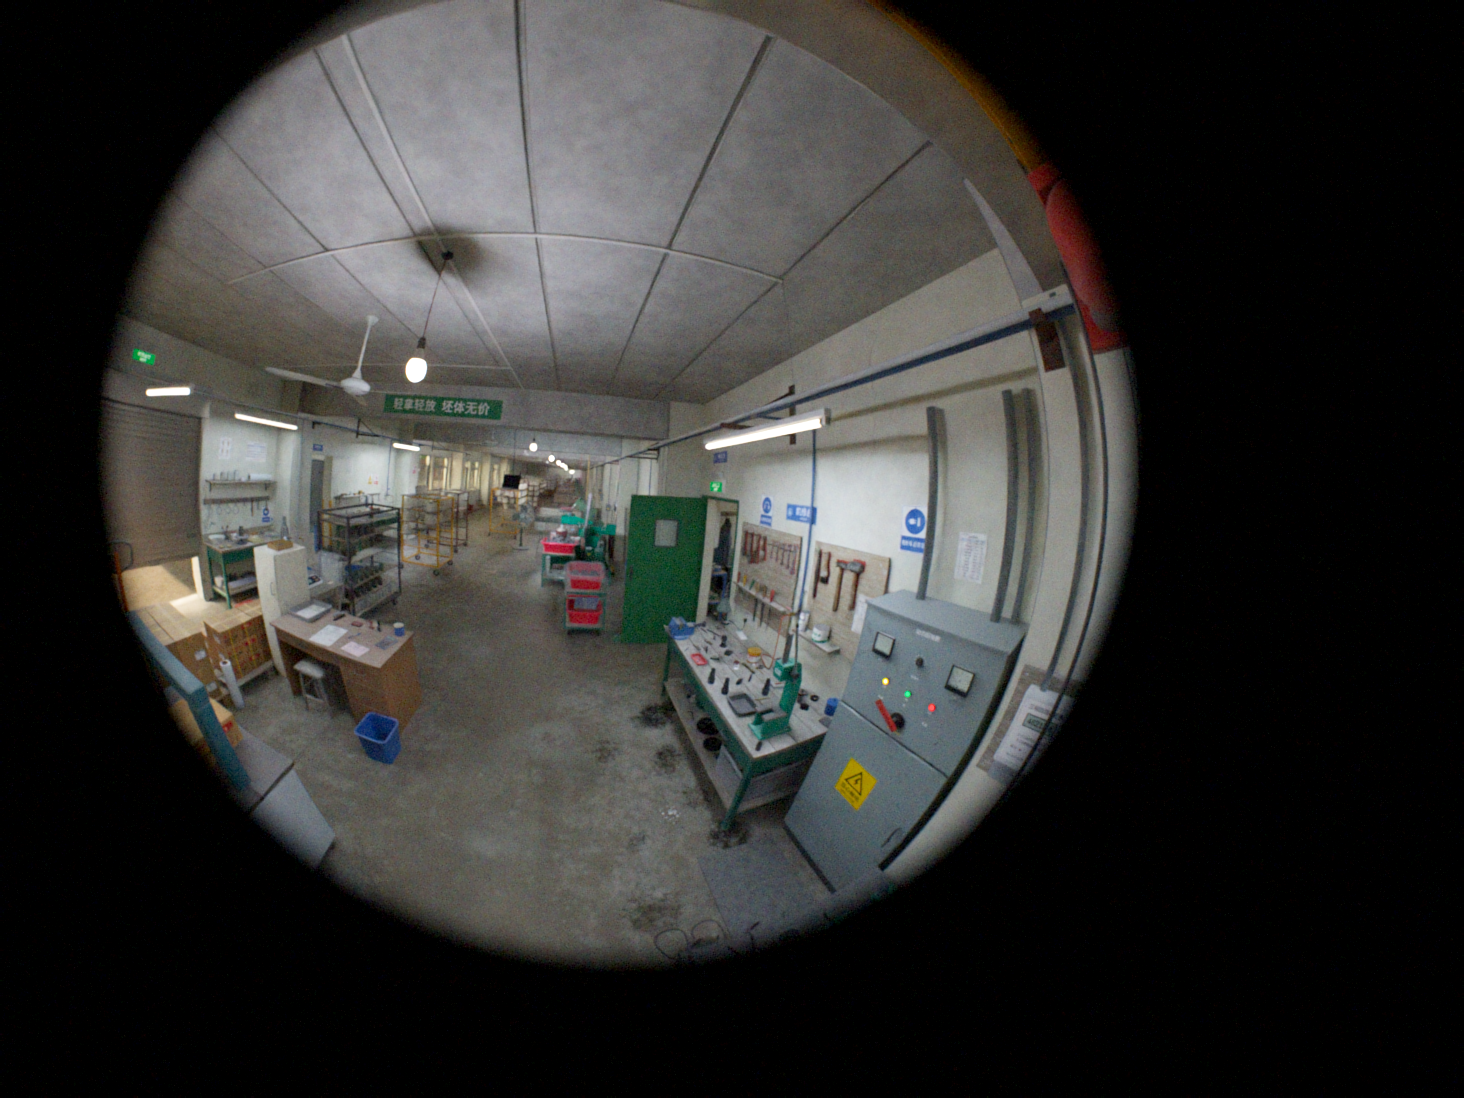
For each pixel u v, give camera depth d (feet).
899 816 1.150
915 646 2.370
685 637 7.883
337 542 15.411
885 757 1.949
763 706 4.147
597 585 12.740
